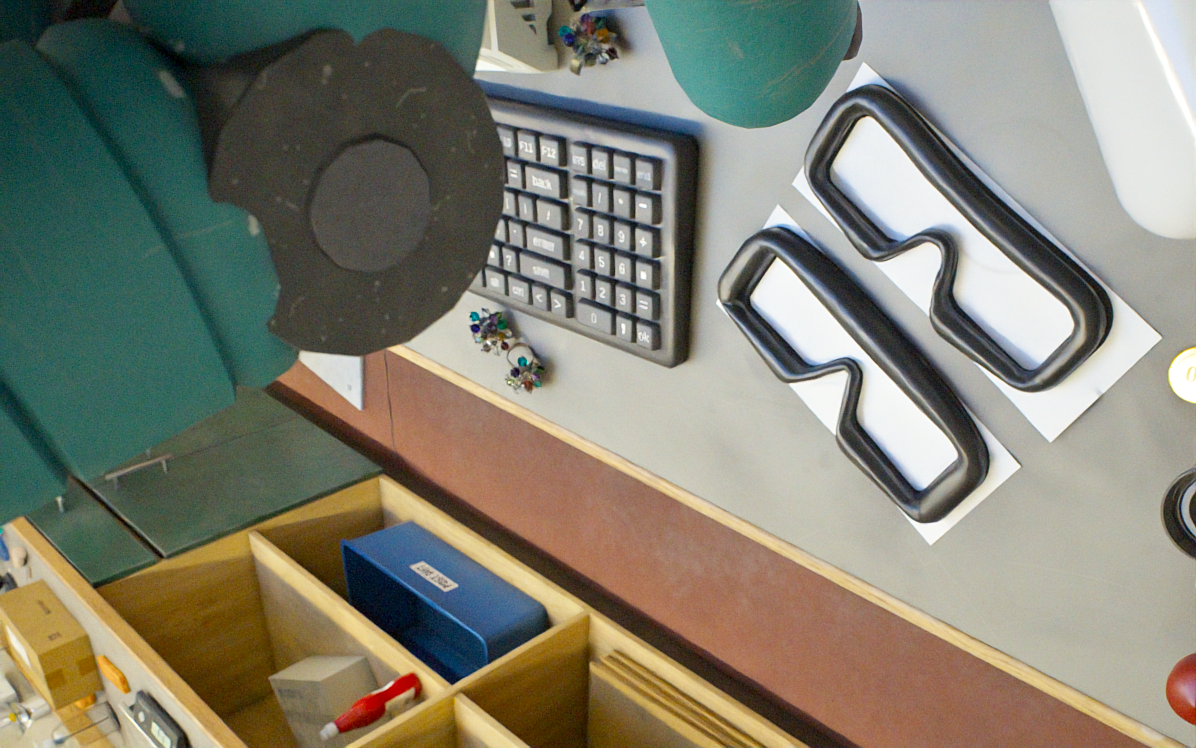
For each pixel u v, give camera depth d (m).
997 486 0.519
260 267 0.083
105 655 2.244
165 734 2.012
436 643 2.808
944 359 0.513
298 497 2.573
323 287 0.088
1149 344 0.441
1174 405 0.444
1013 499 0.516
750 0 0.149
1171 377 0.438
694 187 0.578
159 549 2.370
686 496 0.688
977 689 1.725
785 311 0.570
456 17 0.084
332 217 0.085
